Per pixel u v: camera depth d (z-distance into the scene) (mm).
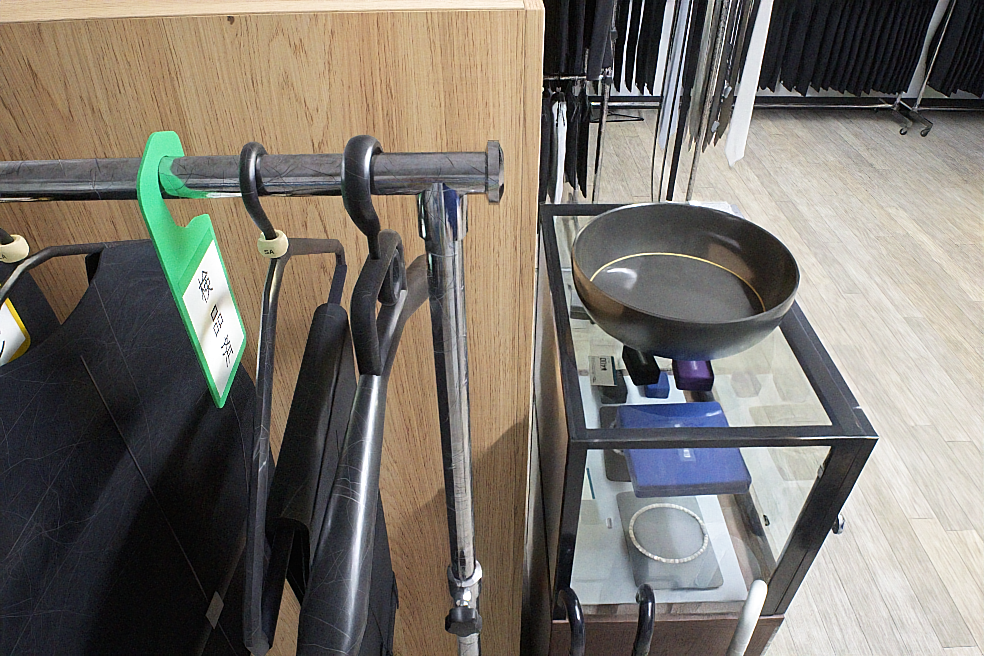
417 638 1332
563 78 2484
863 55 4381
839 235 3546
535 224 740
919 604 1882
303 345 847
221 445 729
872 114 4986
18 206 720
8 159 685
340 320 598
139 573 573
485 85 643
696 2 4316
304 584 446
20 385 430
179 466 639
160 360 601
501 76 638
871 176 4125
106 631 528
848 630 1827
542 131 2432
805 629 1832
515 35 614
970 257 3369
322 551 384
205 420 689
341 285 650
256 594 361
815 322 2943
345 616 366
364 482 404
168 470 619
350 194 384
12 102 647
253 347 849
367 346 421
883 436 2401
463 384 502
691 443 812
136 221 733
